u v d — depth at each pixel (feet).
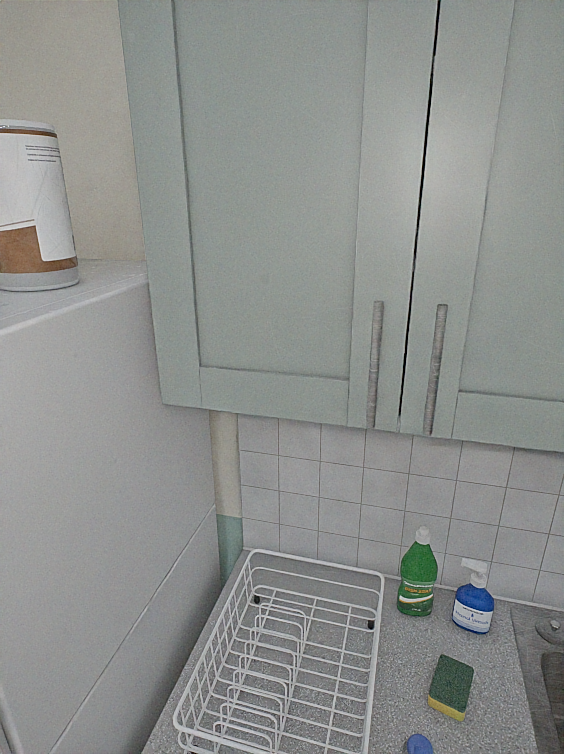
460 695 2.816
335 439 3.489
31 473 1.858
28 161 2.085
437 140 1.715
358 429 3.410
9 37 3.084
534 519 3.303
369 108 1.735
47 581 2.004
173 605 3.234
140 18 1.829
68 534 2.107
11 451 1.752
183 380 2.377
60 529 2.053
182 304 2.225
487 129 1.663
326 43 1.720
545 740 2.673
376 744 2.666
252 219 2.021
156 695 3.111
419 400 2.089
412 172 1.774
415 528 3.584
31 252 2.200
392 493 3.527
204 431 3.469
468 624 3.309
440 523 3.512
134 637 2.760
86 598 2.279
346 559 3.864
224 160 1.963
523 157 1.687
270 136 1.883
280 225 1.999
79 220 3.427
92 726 2.429
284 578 3.797
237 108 1.878
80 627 2.254
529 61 1.586
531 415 1.984
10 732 1.900
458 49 1.604
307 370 2.207
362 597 3.619
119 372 2.367
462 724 2.764
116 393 2.359
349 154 1.832
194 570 3.532
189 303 2.214
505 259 1.821
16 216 2.131
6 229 2.147
